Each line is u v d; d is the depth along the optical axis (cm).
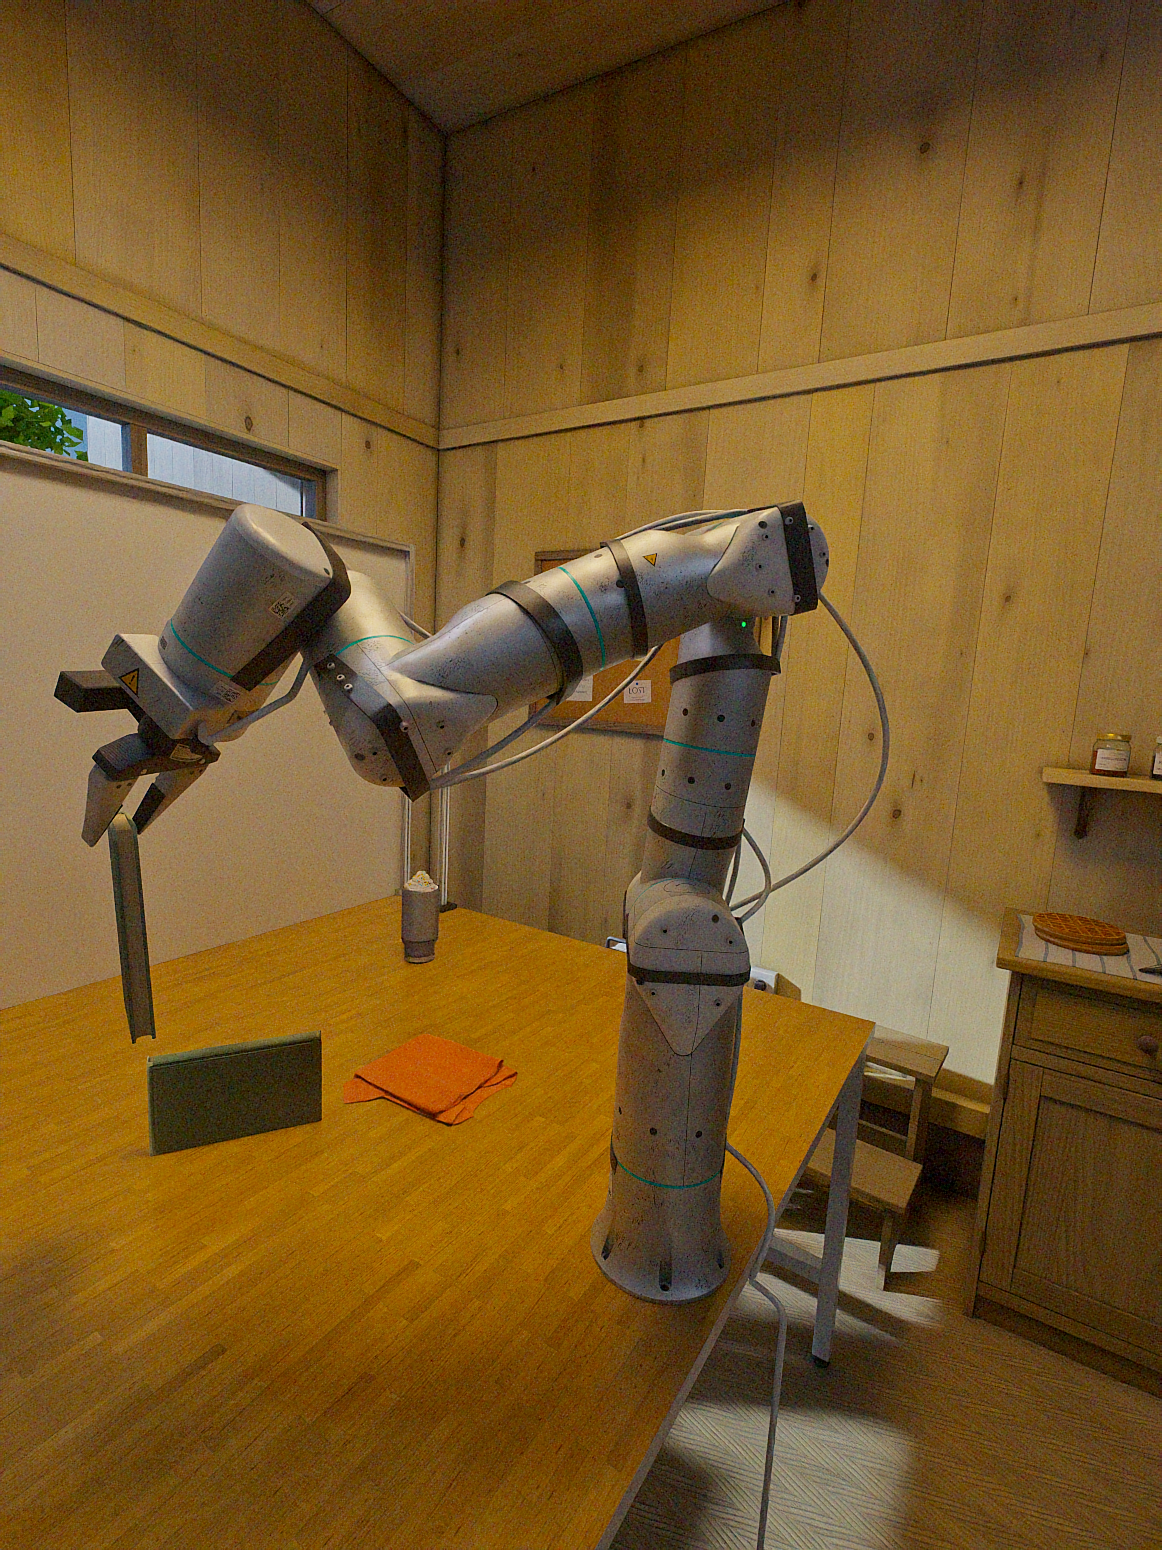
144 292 190.4
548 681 64.3
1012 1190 158.0
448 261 274.0
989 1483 130.6
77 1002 134.0
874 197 196.7
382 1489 57.0
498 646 61.1
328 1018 132.9
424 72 240.7
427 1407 63.6
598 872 264.1
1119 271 171.1
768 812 228.4
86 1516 54.2
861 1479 130.1
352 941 170.9
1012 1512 126.1
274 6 210.1
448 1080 113.0
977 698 194.9
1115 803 181.1
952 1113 202.8
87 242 178.4
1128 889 181.3
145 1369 65.6
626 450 242.5
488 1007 140.6
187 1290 74.1
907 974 210.9
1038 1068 153.2
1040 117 176.2
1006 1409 144.4
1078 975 145.4
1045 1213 155.6
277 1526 54.2
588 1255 81.3
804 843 223.2
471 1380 66.2
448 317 276.4
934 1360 154.2
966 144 184.7
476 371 271.9
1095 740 182.0
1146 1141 145.0
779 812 226.5
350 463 251.1
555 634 61.9
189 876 156.1
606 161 236.7
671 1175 75.2
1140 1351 148.3
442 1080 112.6
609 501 247.6
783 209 209.3
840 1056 128.8
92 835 68.5
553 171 247.2
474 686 61.0
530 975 156.8
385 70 241.4
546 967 161.5
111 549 135.8
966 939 201.8
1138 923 180.9
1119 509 175.3
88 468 129.7
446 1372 66.8
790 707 221.6
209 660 59.8
